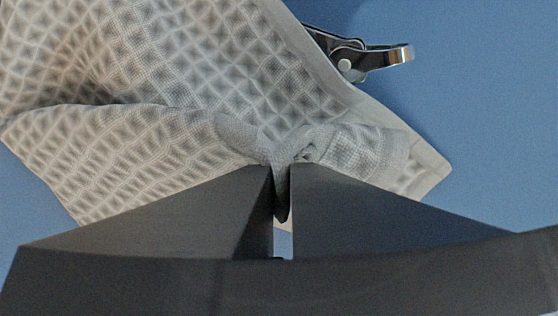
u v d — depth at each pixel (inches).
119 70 6.97
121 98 7.14
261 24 7.39
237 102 7.27
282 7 7.35
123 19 7.09
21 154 7.39
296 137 4.89
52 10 7.29
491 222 8.23
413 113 8.33
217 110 7.00
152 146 6.01
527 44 8.24
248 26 7.46
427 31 8.33
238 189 2.98
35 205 8.64
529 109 8.23
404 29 8.35
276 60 7.27
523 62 8.24
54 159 7.24
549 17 8.23
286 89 7.25
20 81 7.66
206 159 5.59
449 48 8.31
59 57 7.93
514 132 8.24
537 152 8.21
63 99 8.28
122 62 6.96
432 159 8.07
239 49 7.51
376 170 5.19
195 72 7.21
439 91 8.31
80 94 8.26
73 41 7.61
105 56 7.10
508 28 8.26
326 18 8.42
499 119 8.25
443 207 8.28
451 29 8.31
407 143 5.48
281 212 4.51
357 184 2.98
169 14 7.65
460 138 8.29
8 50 7.32
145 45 7.04
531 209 8.20
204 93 7.05
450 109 8.30
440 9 8.33
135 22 7.12
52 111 7.03
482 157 8.26
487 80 8.27
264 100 7.42
